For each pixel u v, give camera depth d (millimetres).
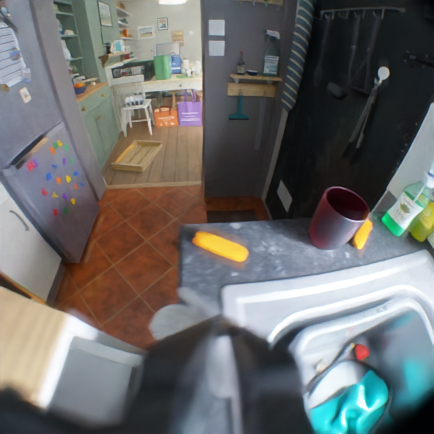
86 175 1583
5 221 733
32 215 914
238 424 53
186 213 1631
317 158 883
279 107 1157
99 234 1503
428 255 250
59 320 233
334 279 261
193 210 1653
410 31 257
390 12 288
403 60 319
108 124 2323
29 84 763
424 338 165
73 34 1677
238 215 1573
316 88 798
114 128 2531
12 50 596
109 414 500
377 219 344
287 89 919
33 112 826
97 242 1445
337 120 695
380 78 426
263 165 1482
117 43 2430
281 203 1349
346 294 245
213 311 125
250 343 67
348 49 525
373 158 528
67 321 242
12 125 697
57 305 1065
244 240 339
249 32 880
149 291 1154
